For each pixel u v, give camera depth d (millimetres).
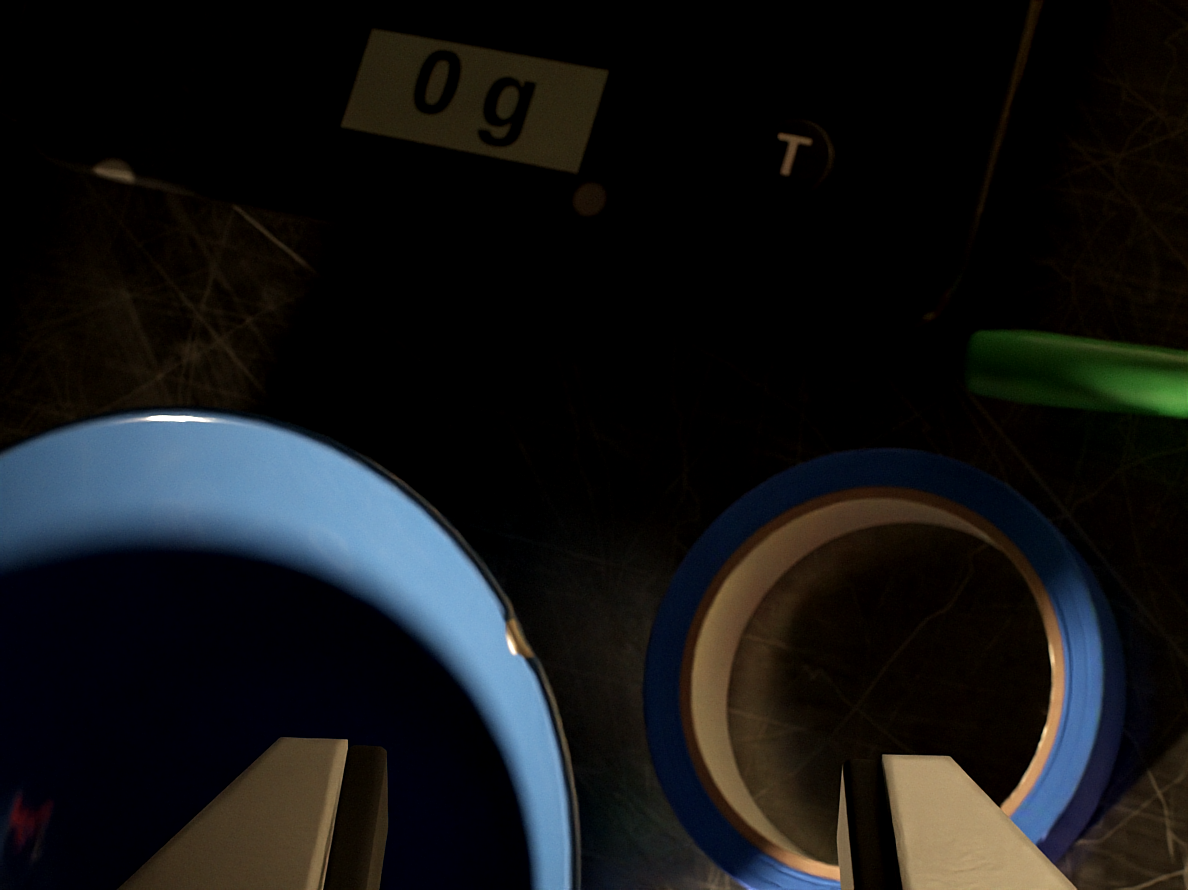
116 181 714
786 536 614
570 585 648
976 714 609
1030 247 628
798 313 609
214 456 618
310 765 144
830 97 617
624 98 634
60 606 651
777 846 593
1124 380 568
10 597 647
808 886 588
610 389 655
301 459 605
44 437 622
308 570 634
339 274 686
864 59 616
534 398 661
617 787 633
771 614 630
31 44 1077
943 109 608
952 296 600
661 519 644
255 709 659
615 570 645
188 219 704
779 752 622
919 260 602
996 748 606
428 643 621
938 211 603
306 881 133
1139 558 604
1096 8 635
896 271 603
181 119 673
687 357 650
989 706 609
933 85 610
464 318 672
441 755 638
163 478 627
